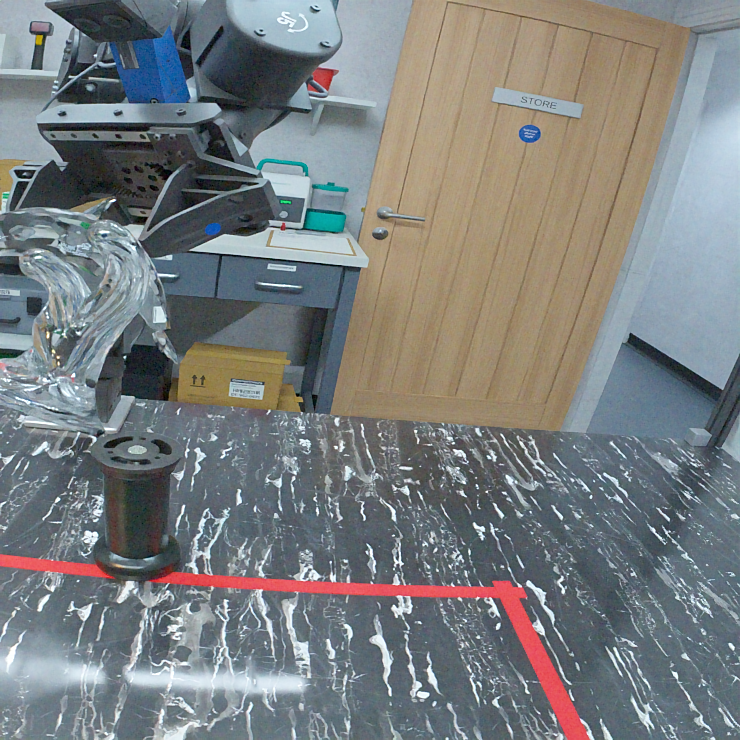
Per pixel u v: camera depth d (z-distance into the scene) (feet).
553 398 8.621
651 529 2.545
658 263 14.177
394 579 2.039
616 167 7.261
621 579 2.183
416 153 6.920
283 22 0.986
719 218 12.183
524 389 8.520
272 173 6.737
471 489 2.688
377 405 8.317
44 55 6.264
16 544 1.878
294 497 2.435
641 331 14.596
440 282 7.674
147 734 1.301
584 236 7.626
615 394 11.427
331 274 5.919
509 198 7.293
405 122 6.719
